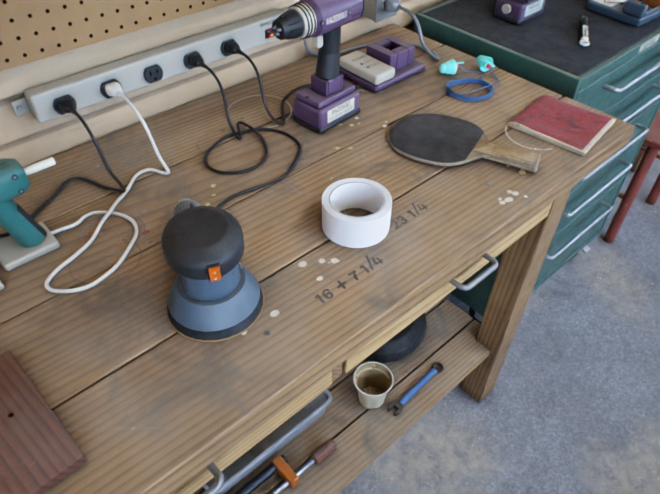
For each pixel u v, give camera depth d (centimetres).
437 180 92.0
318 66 97.8
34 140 93.2
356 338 70.0
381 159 95.9
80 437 59.3
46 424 58.7
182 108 107.0
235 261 63.0
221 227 63.5
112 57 94.2
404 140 98.5
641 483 147.1
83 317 70.7
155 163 94.3
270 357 66.8
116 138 99.5
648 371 171.9
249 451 126.8
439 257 79.2
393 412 134.5
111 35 89.3
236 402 62.5
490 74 118.3
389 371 132.9
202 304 66.7
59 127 95.0
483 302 167.0
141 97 102.5
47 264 77.3
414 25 137.9
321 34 90.9
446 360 145.3
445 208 86.9
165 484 57.2
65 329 69.3
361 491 144.7
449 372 142.8
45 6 80.7
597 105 127.9
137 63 94.0
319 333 69.4
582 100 120.0
